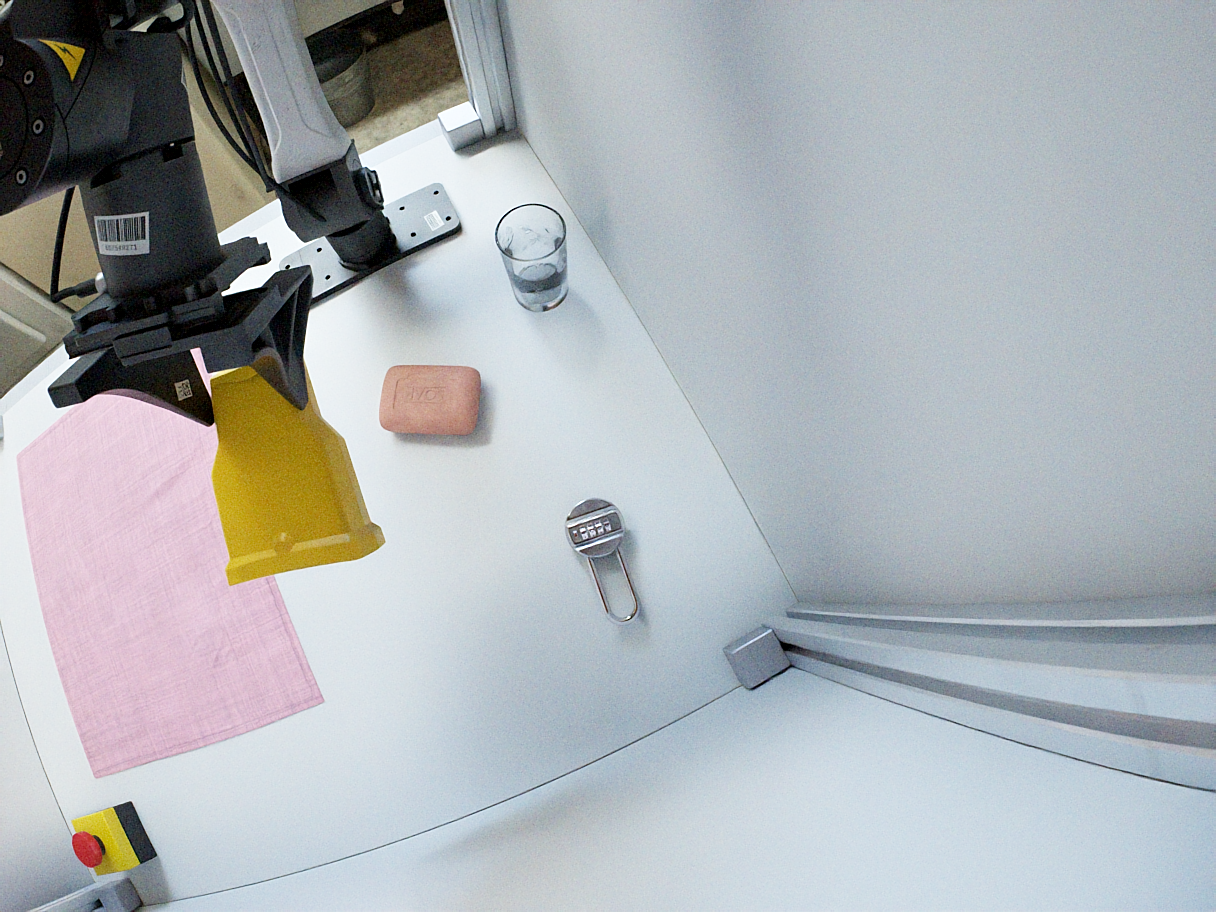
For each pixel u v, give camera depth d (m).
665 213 0.377
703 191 0.311
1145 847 0.079
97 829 0.387
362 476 0.530
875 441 0.268
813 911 0.147
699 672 0.484
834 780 0.232
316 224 0.460
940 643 0.217
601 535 0.493
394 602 0.502
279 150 0.407
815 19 0.161
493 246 0.585
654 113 0.312
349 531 0.308
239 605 0.499
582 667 0.487
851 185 0.196
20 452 0.542
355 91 1.592
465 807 0.456
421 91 1.752
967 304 0.170
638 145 0.358
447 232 0.582
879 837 0.169
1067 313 0.131
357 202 0.456
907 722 0.244
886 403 0.245
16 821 0.355
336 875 0.395
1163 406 0.108
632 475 0.526
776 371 0.340
